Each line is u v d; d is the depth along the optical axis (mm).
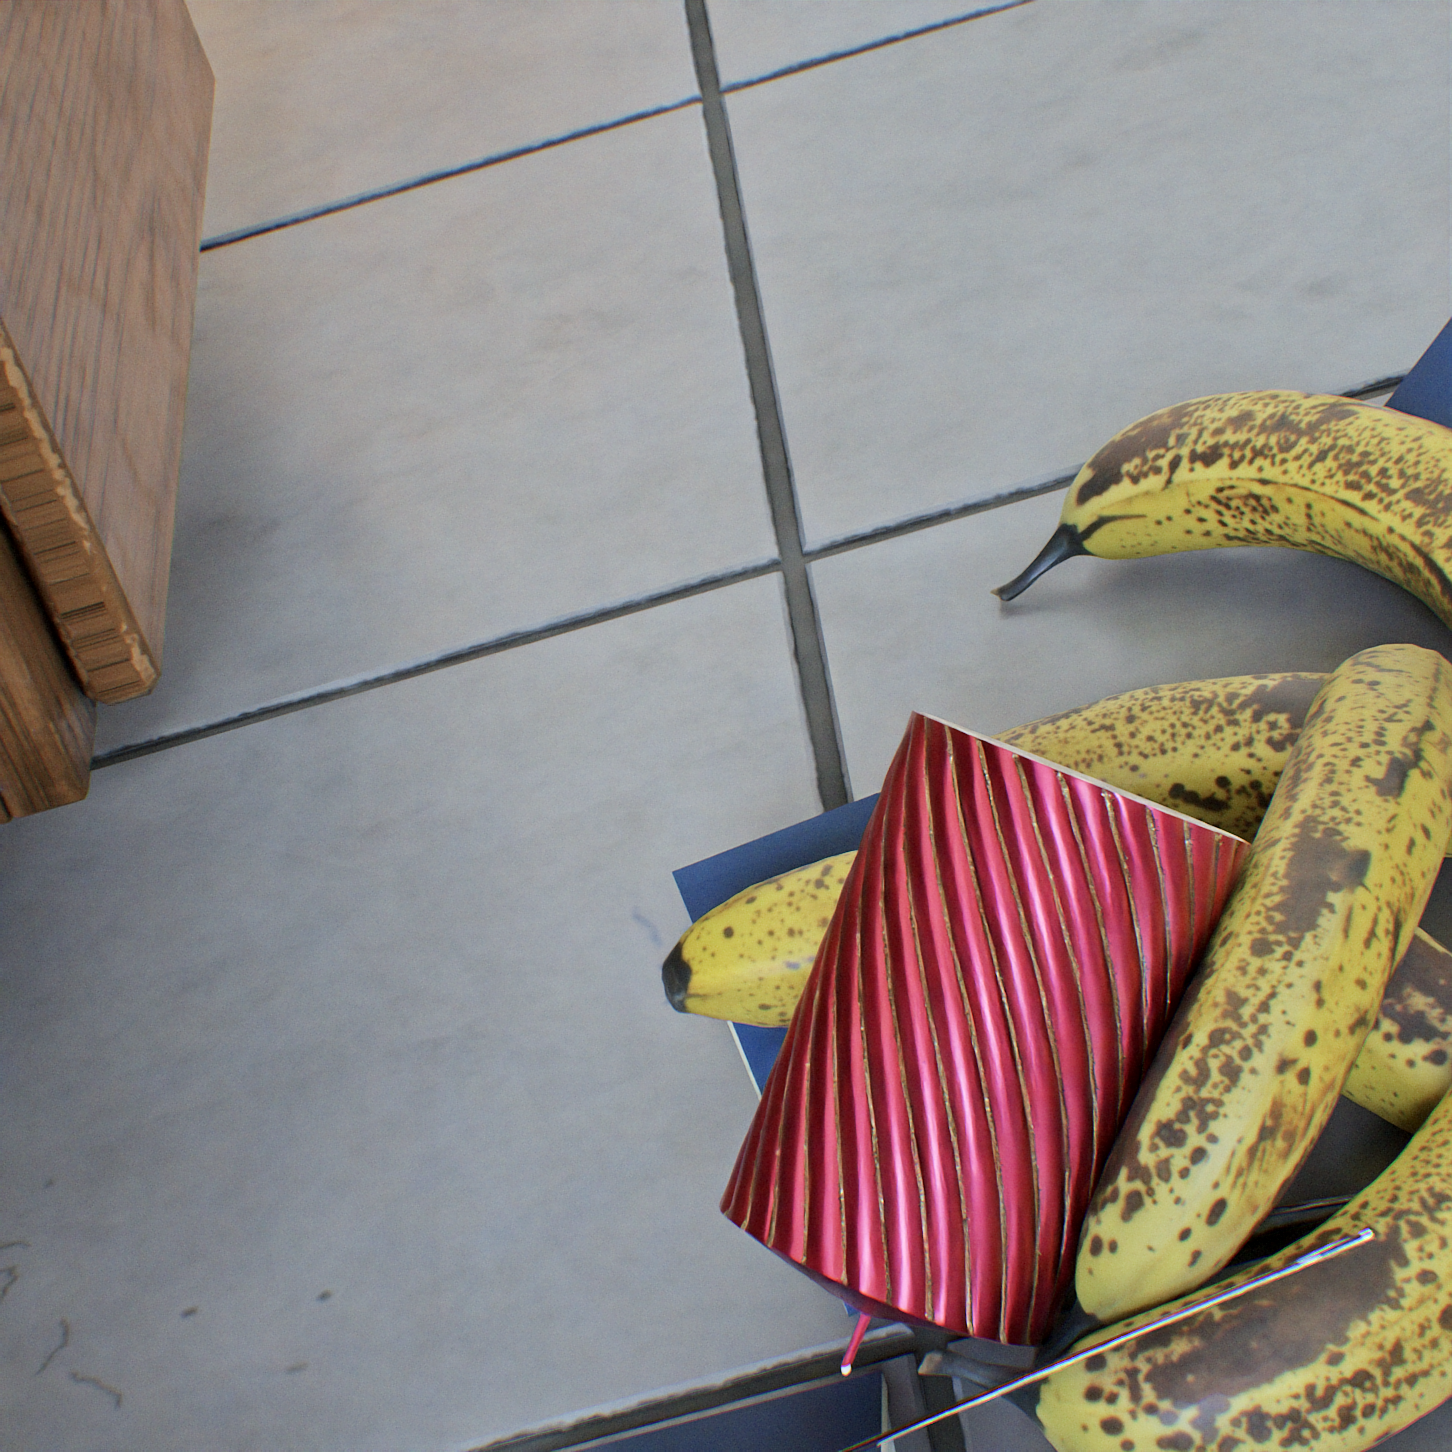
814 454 1077
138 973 962
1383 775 754
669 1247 820
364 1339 824
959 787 728
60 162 986
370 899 960
